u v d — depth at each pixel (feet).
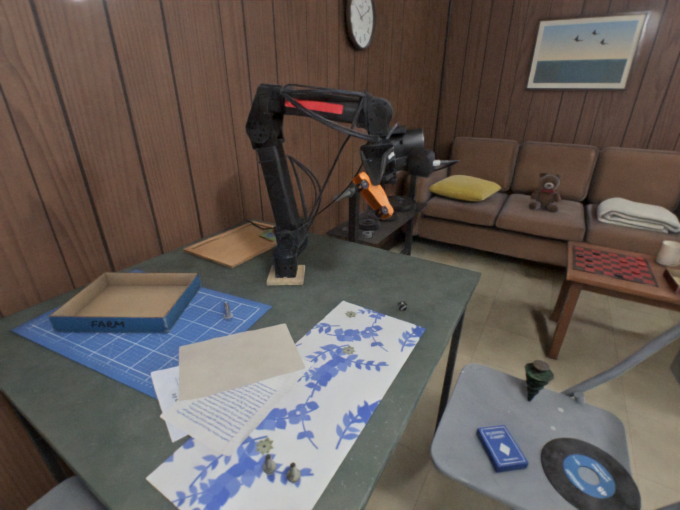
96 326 2.269
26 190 2.498
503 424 2.628
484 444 2.440
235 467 1.473
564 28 7.947
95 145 2.817
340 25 5.238
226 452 1.518
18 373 1.968
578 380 4.993
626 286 4.473
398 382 1.920
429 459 3.922
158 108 3.189
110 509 1.325
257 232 3.946
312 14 4.658
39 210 2.593
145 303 2.600
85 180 2.813
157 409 1.751
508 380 3.034
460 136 10.038
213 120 3.724
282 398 1.811
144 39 2.946
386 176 2.150
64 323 2.261
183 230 3.718
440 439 2.517
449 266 3.202
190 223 3.773
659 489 3.583
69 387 1.878
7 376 1.946
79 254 2.899
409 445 4.082
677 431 4.208
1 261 2.465
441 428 2.600
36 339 2.232
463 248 9.264
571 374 5.101
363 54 5.976
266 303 2.642
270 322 2.423
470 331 6.042
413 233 8.798
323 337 2.265
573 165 8.090
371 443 1.584
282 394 1.817
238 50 3.788
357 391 1.854
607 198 7.882
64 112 2.586
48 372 1.978
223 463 1.489
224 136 3.894
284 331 2.329
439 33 8.824
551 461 2.348
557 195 7.440
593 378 2.749
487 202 8.333
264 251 3.499
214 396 1.824
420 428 4.291
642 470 3.772
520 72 8.723
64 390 1.858
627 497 2.125
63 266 2.816
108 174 2.952
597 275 4.747
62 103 2.563
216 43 3.540
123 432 1.629
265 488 1.394
